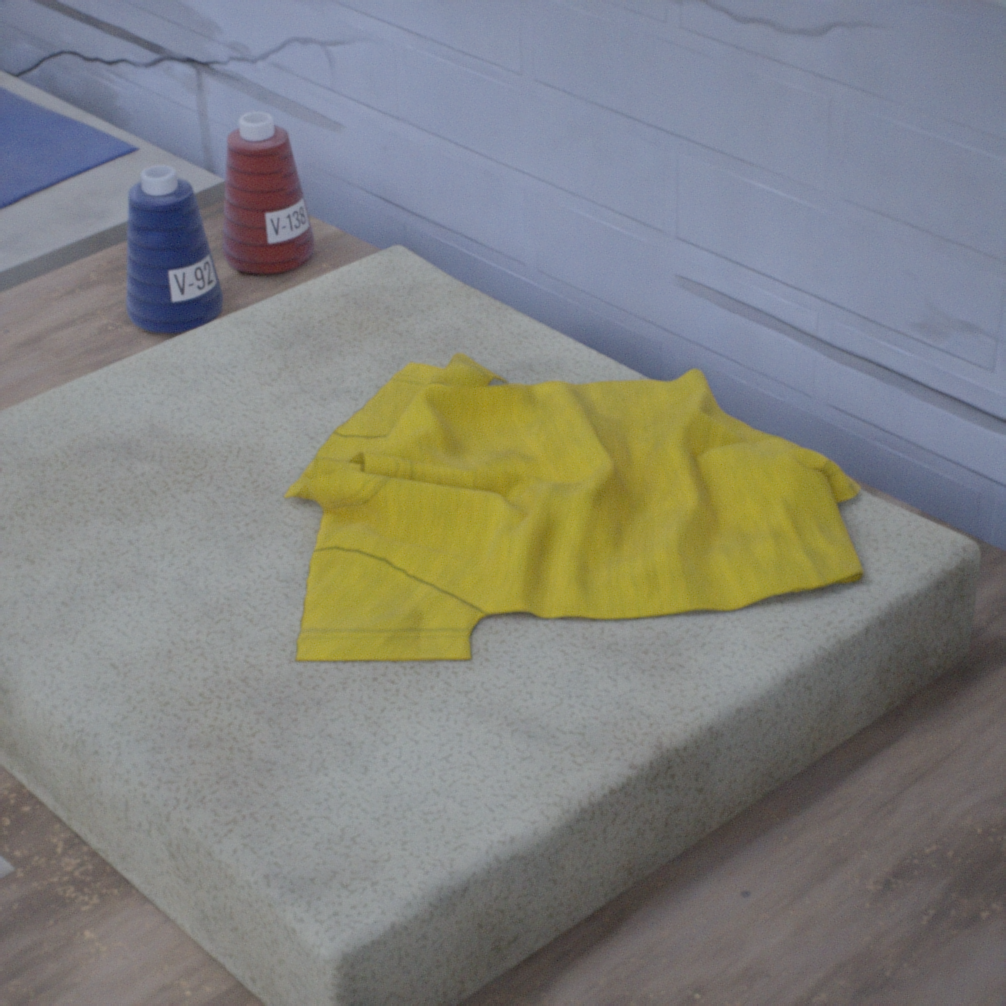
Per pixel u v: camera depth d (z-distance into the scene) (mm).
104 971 1029
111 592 1142
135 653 1098
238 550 1170
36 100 1867
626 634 1100
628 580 1121
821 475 1170
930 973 1014
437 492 1167
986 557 1283
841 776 1127
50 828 1112
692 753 1042
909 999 1001
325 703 1062
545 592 1122
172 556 1167
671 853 1066
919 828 1094
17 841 1104
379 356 1336
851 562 1128
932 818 1100
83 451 1256
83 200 1706
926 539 1161
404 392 1295
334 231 1651
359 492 1169
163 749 1037
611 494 1171
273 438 1262
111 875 1082
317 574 1145
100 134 1803
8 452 1257
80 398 1305
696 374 1286
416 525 1166
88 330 1536
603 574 1133
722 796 1072
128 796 1031
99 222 1674
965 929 1036
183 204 1483
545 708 1054
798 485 1160
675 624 1106
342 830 987
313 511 1199
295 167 1573
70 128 1814
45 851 1098
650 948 1031
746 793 1089
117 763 1035
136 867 1058
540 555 1131
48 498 1217
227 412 1287
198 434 1268
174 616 1123
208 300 1520
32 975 1028
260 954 985
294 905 949
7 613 1129
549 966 1023
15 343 1523
